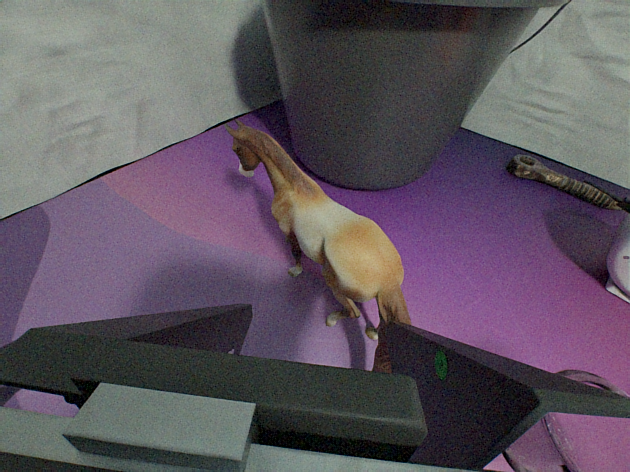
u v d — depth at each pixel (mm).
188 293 281
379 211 374
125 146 408
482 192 412
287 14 246
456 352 72
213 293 282
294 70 287
